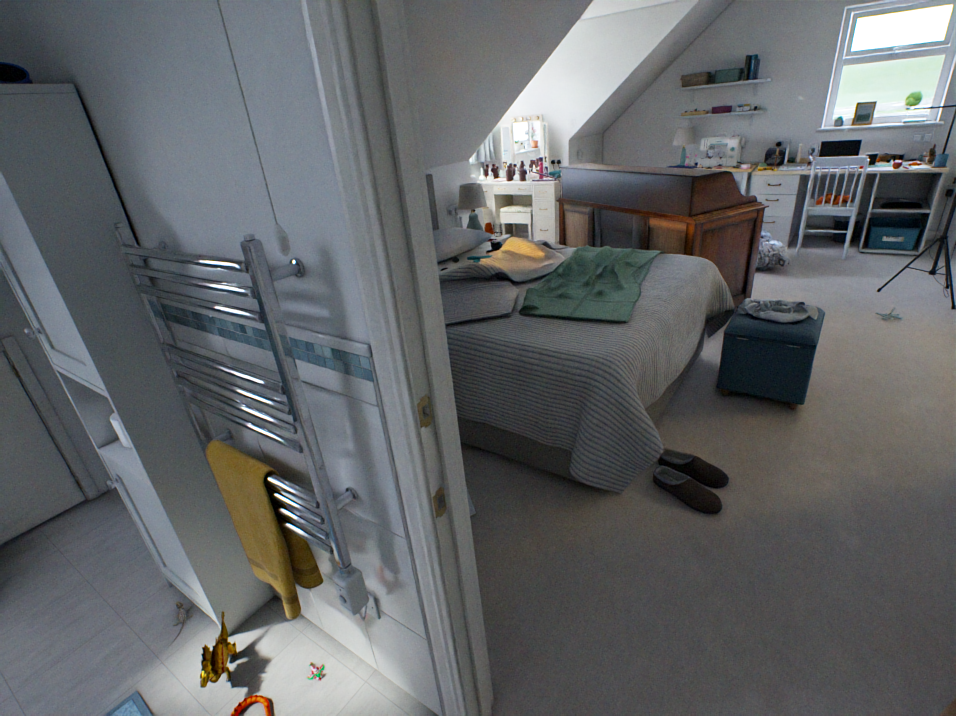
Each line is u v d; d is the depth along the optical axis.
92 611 1.791
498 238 4.053
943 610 1.521
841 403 2.540
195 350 1.297
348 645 1.561
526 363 1.972
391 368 0.841
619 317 2.125
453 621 1.119
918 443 2.215
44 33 1.079
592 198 3.899
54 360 1.425
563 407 1.956
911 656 1.409
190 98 0.877
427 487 0.952
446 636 1.144
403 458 0.935
